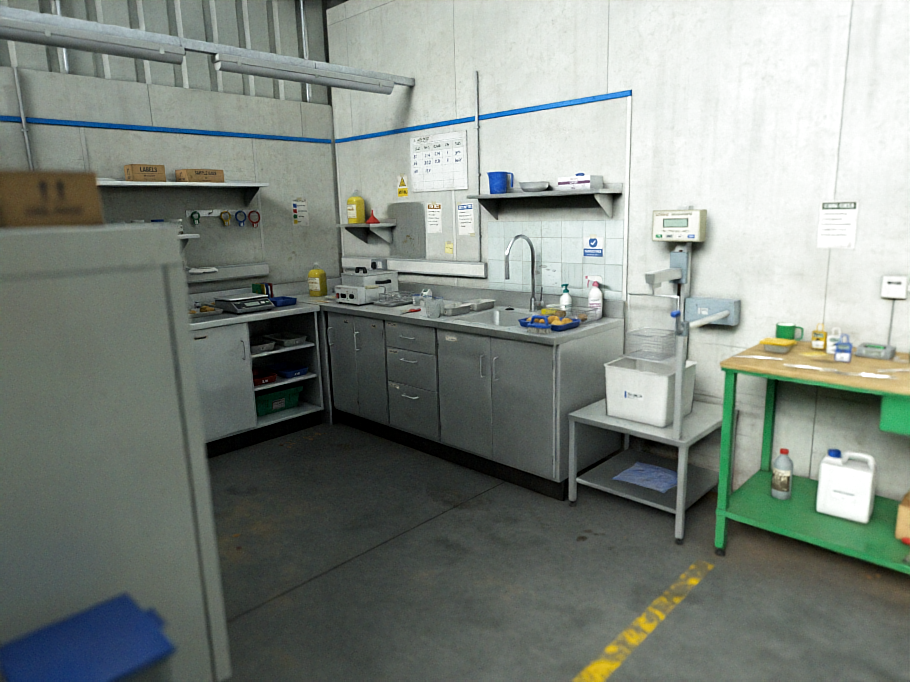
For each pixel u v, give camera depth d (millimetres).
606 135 3467
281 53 4807
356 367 4324
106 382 1613
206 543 1867
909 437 2717
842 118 2696
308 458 4009
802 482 2965
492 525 3089
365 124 4867
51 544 1566
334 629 2348
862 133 2655
